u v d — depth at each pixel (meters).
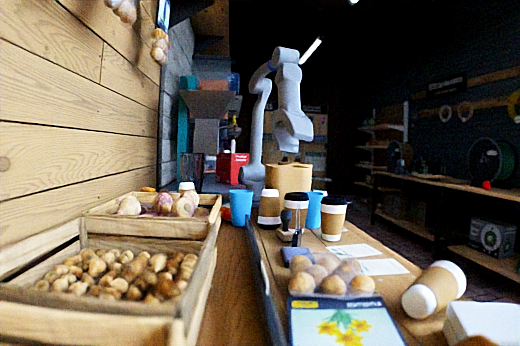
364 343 0.300
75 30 0.531
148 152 1.181
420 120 4.014
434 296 0.338
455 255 2.818
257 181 1.173
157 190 1.439
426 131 3.874
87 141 0.639
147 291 0.420
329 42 5.432
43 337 0.202
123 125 0.877
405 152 3.780
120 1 0.484
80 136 0.603
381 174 3.902
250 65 5.682
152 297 0.344
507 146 2.210
